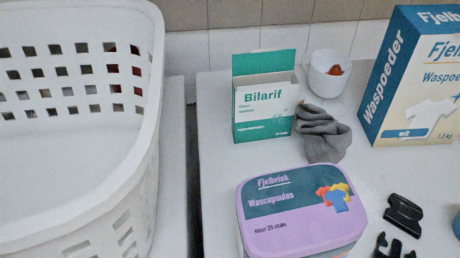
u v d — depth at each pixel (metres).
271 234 0.363
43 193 0.528
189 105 0.858
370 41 0.856
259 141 0.617
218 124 0.648
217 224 0.496
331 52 0.719
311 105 0.552
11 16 0.501
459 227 0.475
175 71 0.821
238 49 0.809
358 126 0.651
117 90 0.659
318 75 0.661
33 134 0.619
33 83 0.564
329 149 0.545
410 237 0.485
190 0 0.708
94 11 0.513
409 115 0.561
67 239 0.281
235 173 0.564
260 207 0.387
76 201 0.249
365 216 0.381
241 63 0.544
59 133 0.623
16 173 0.555
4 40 0.518
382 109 0.567
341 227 0.370
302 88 0.733
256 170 0.569
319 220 0.376
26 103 0.583
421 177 0.564
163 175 0.563
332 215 0.381
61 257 0.300
